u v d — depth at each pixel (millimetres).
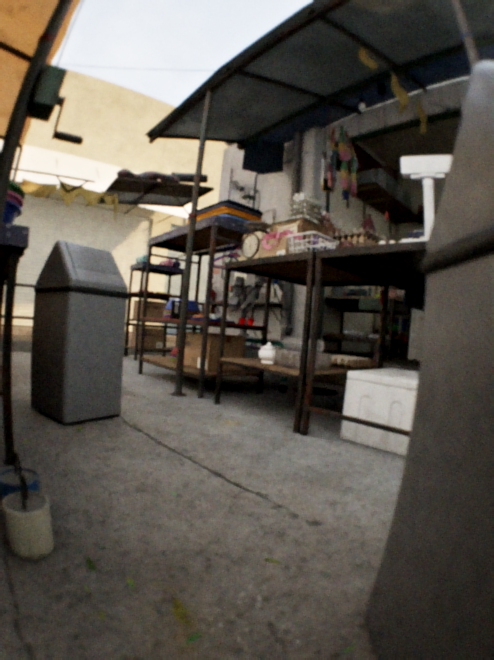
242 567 641
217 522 820
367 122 3178
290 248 1883
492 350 290
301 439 1589
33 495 619
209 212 2528
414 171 1329
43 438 1222
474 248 319
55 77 698
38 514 556
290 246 1882
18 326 7087
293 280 2564
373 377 1505
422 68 2175
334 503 957
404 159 1350
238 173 4829
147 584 551
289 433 1676
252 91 2463
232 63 2036
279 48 1859
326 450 1447
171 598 522
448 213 385
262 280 2883
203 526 794
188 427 1641
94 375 1535
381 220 4790
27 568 510
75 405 1449
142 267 4075
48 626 385
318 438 1618
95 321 1516
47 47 678
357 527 816
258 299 4305
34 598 438
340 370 1961
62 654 337
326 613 501
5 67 1933
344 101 2899
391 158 4654
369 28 1629
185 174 4970
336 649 409
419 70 2220
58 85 709
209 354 2474
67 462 1051
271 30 1671
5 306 908
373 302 3372
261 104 2721
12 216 973
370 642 417
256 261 1955
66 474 962
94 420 1564
